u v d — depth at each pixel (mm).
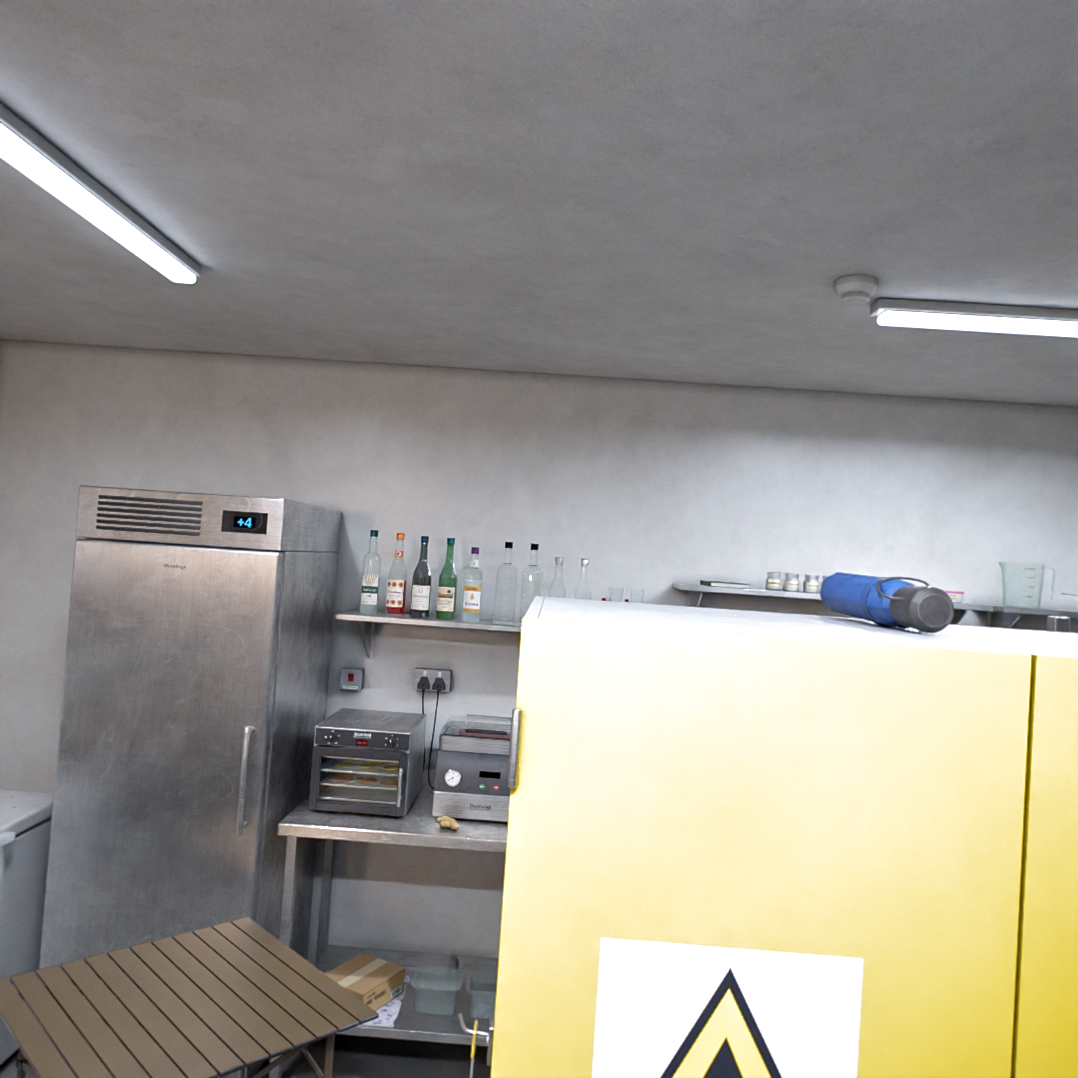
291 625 3026
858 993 671
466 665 3593
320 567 3348
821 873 675
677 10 1192
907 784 676
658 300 2507
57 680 3632
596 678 685
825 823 677
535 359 3366
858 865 675
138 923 2821
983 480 3565
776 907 675
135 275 2613
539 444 3615
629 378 3597
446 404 3630
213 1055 1946
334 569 3562
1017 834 673
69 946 2824
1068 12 1142
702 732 681
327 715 3600
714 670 683
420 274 2418
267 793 2891
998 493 3562
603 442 3609
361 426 3636
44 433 3668
